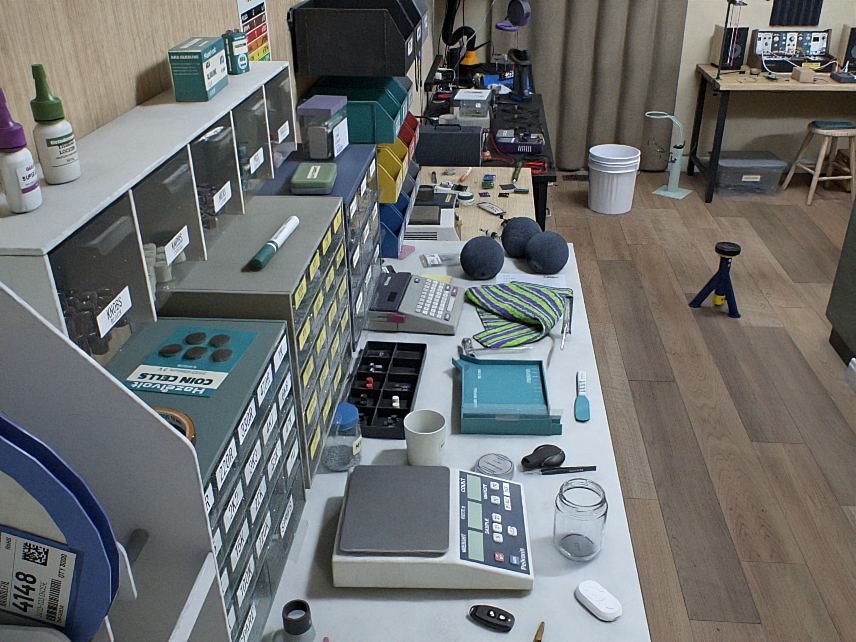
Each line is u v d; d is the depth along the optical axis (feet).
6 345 1.470
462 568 3.450
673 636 6.915
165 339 2.603
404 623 3.385
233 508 2.198
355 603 3.485
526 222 6.678
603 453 4.400
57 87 2.154
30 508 1.219
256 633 2.512
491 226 7.996
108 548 1.286
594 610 3.402
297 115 4.718
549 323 5.571
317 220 3.366
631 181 15.880
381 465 3.974
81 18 2.267
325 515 3.985
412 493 3.784
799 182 17.731
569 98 17.765
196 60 2.607
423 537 3.523
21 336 1.458
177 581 1.729
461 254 6.392
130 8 2.565
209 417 2.207
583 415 4.690
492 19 17.215
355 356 5.366
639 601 3.475
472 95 12.395
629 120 17.824
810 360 10.974
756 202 16.622
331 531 3.883
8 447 1.158
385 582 3.504
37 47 2.056
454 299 5.869
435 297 5.832
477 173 9.537
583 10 16.856
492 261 6.279
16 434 1.188
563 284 6.315
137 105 2.635
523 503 3.903
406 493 3.785
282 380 2.812
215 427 2.165
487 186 9.025
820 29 16.900
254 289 2.777
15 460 1.169
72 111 2.234
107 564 1.256
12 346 1.470
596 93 17.693
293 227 3.220
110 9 2.434
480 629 3.353
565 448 4.444
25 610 1.322
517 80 14.997
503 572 3.462
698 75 17.541
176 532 1.660
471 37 14.482
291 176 4.079
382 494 3.780
